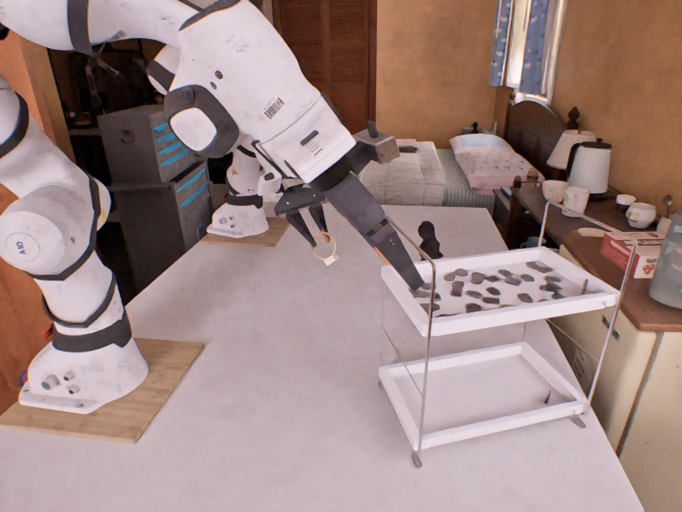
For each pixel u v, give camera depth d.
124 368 0.786
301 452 0.682
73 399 0.765
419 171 2.836
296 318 1.041
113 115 2.104
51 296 0.689
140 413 0.746
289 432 0.720
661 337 0.842
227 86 0.413
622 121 1.887
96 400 0.759
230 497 0.611
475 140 3.308
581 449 0.678
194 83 0.435
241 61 0.398
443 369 0.822
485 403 0.739
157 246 2.377
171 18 0.518
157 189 2.171
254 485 0.629
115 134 2.128
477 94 4.439
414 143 3.457
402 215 1.723
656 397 0.899
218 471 0.651
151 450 0.687
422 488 0.621
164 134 2.283
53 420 0.732
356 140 0.523
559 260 0.724
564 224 1.506
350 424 0.734
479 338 0.957
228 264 1.325
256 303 1.108
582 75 2.320
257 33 0.399
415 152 3.378
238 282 1.216
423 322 0.558
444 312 0.618
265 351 0.924
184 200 2.401
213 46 0.392
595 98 2.157
